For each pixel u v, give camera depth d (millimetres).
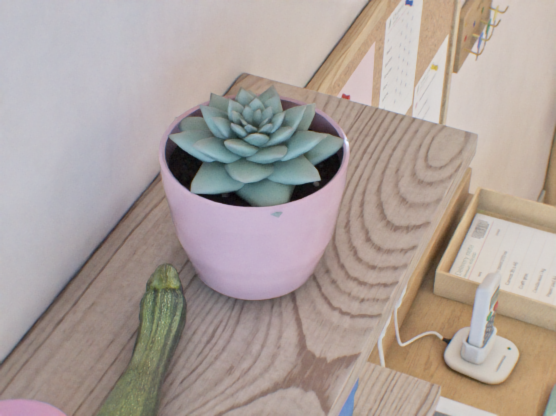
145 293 831
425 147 1000
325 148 824
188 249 835
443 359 1977
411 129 1018
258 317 851
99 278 878
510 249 2165
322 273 885
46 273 844
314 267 859
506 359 1957
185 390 799
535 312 2018
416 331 2023
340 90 1340
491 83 2290
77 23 788
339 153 844
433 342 2005
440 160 987
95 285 873
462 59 1895
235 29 1041
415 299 2080
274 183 797
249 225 785
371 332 841
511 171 2877
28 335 835
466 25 1844
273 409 788
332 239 913
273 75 1161
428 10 1616
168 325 809
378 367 1243
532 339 2013
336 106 1042
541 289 2089
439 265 2065
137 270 885
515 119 2705
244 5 1045
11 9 712
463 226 2167
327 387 803
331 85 1283
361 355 827
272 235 794
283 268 824
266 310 856
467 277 2109
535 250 2164
